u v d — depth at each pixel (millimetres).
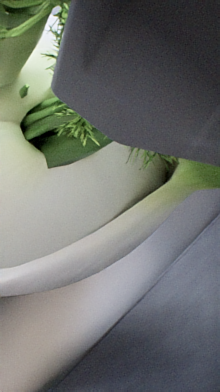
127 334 289
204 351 239
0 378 299
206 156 111
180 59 102
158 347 263
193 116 108
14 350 301
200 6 94
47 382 304
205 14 94
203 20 95
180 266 306
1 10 151
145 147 121
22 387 301
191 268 297
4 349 300
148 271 319
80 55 113
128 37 105
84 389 276
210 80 101
